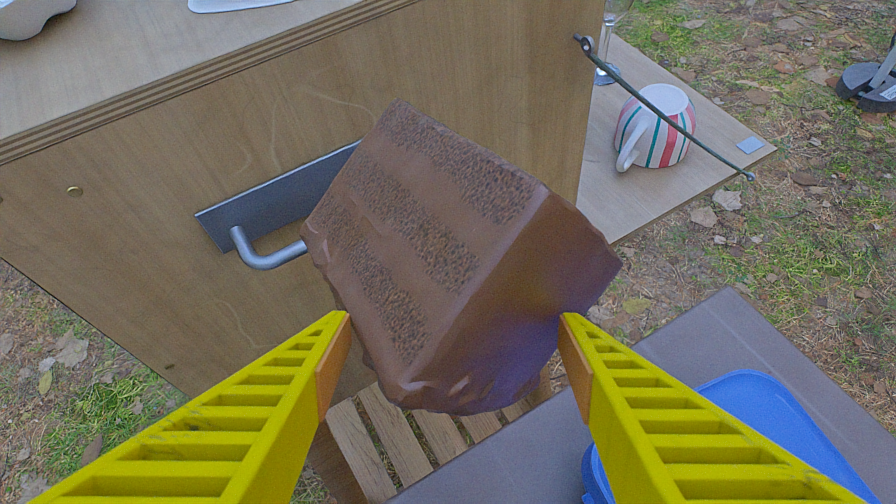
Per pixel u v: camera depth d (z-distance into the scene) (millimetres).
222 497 79
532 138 441
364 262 165
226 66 272
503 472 381
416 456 1005
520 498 371
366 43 304
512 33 354
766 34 2012
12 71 273
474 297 127
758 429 313
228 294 385
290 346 130
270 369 118
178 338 390
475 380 144
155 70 263
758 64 1919
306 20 278
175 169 297
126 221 304
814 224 1508
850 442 374
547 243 131
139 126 271
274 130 312
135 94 259
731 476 85
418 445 1016
